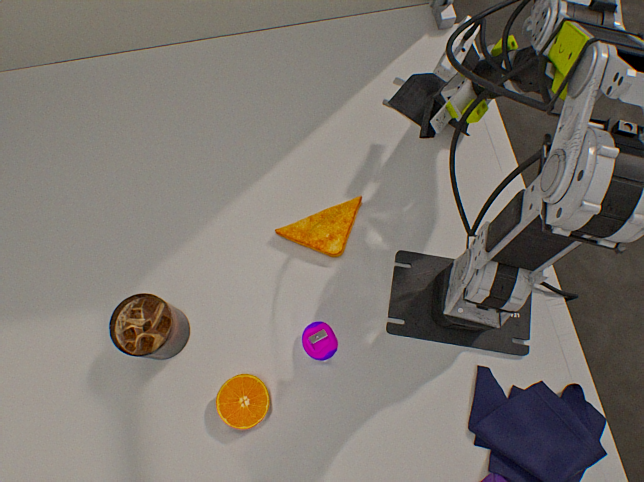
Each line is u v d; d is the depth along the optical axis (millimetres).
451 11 875
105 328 733
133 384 712
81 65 854
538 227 482
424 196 806
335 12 883
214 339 733
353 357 732
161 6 786
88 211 782
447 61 670
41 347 723
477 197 808
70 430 693
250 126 831
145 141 818
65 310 739
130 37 835
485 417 703
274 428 702
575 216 388
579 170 383
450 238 787
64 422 696
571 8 531
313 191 802
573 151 388
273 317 745
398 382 724
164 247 770
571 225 399
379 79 864
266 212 790
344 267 769
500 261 570
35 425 694
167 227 779
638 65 447
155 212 785
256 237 778
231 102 843
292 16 869
